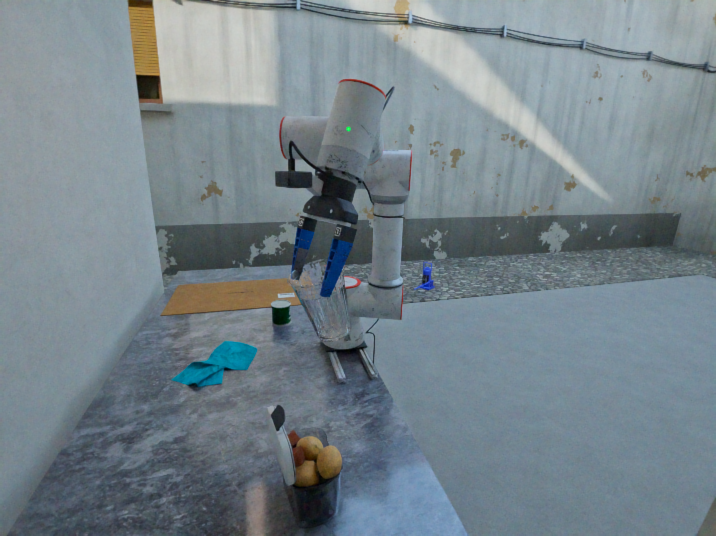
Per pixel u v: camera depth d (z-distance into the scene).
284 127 0.646
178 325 1.375
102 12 1.363
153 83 3.830
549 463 1.721
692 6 5.094
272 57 3.881
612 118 5.281
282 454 0.559
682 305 3.683
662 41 5.128
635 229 6.033
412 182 4.734
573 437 1.888
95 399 0.947
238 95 3.902
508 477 1.644
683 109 5.600
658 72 5.266
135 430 0.846
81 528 0.612
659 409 2.102
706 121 5.745
